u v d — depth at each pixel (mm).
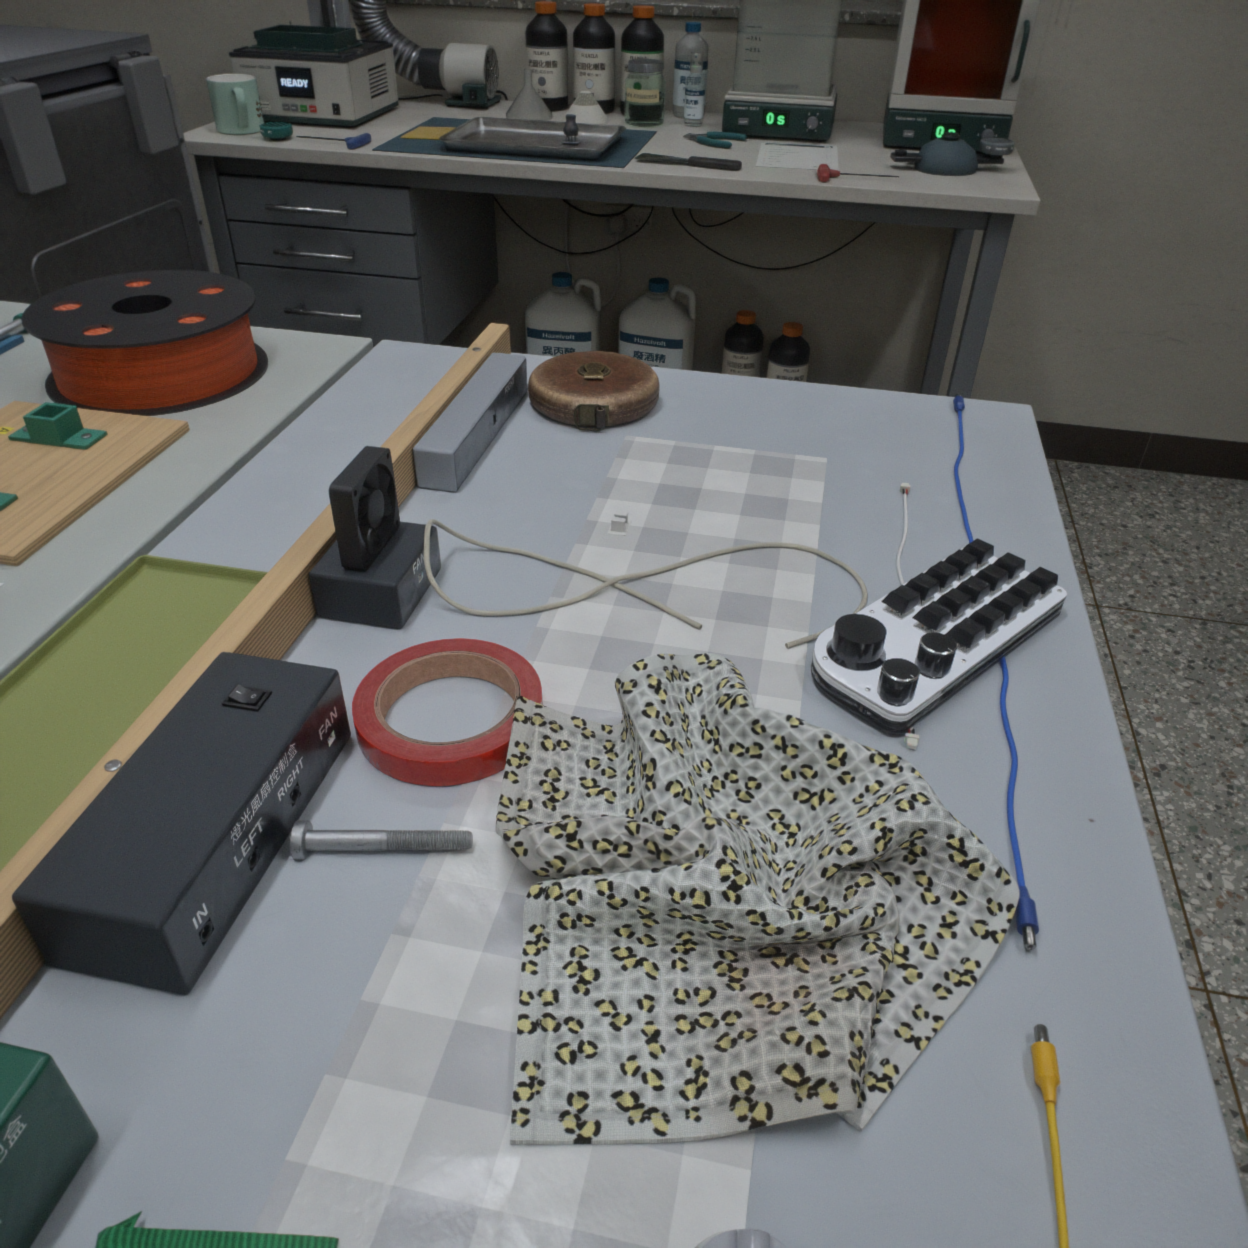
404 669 587
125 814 450
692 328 2288
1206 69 2002
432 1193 370
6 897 425
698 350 2568
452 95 2219
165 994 434
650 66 2001
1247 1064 1247
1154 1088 408
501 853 498
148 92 1641
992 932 457
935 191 1692
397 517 670
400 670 584
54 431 809
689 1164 380
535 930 454
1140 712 1773
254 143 1892
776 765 515
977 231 2265
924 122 1907
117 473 784
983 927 460
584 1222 363
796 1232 362
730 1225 363
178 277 984
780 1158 383
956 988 439
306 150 1866
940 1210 369
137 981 433
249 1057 412
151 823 446
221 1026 423
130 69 1601
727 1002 426
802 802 512
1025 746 568
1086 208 2192
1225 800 1606
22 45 1555
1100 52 2022
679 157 1828
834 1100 381
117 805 454
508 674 583
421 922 465
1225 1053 1258
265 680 525
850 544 737
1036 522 766
